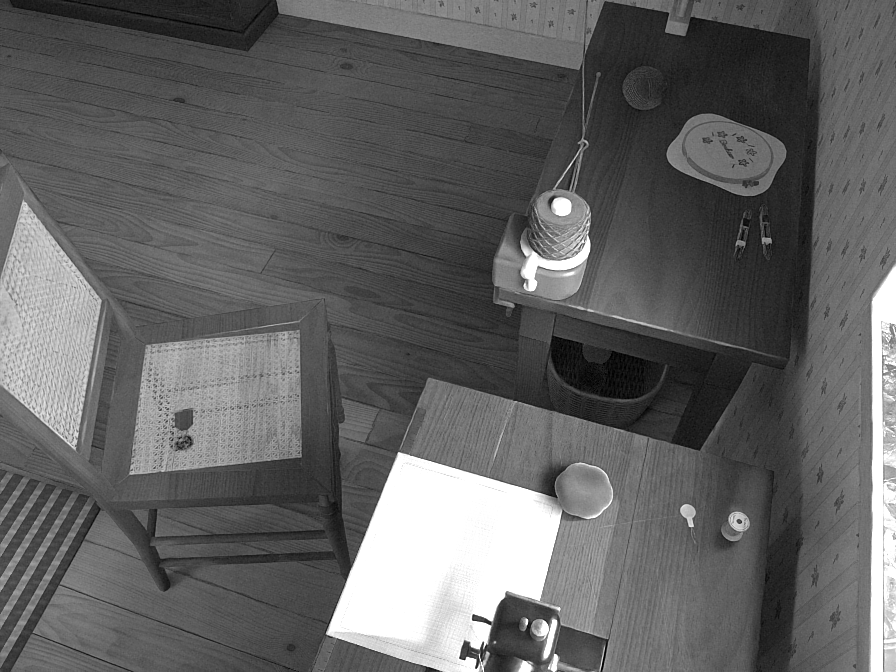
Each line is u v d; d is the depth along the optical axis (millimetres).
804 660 827
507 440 1017
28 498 1770
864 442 822
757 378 1425
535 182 2415
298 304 1545
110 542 1716
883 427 813
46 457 1839
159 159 2468
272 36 2877
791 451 1086
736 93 1493
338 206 2347
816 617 826
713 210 1301
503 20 2722
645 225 1279
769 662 939
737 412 1525
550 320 1276
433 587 899
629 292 1194
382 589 898
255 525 1744
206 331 1503
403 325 2081
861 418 849
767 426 1258
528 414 1041
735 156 1369
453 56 2808
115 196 2367
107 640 1590
